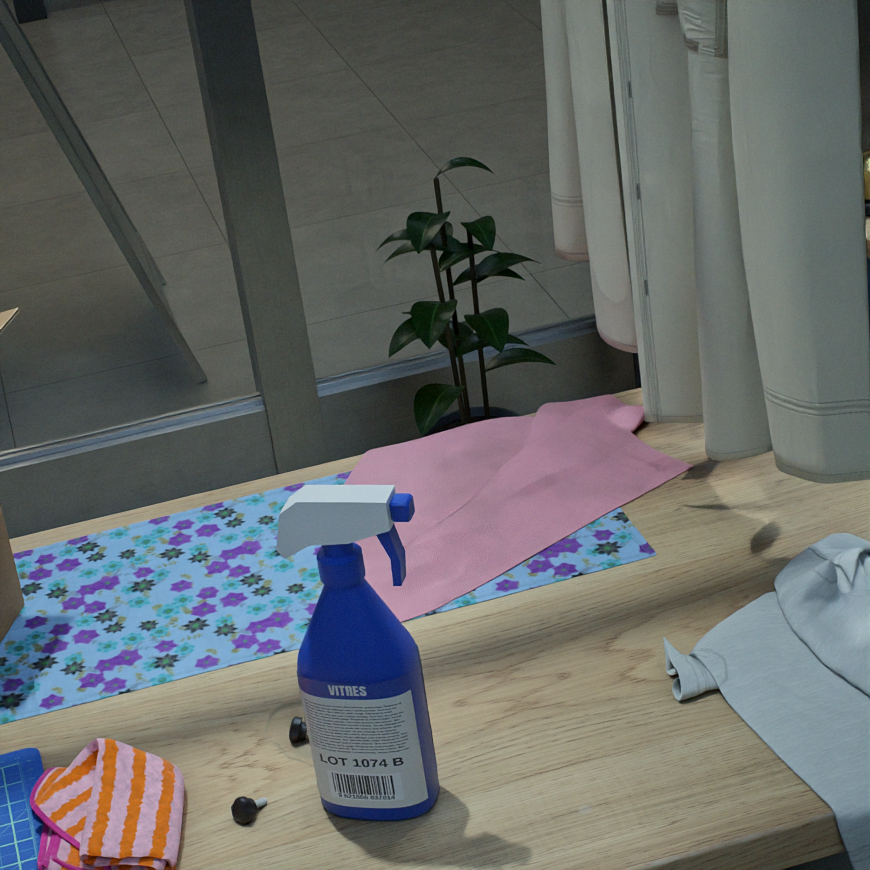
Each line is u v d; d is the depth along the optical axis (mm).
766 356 1598
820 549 1744
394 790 1507
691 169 1698
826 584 1679
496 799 1531
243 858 1508
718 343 1677
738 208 1613
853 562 1698
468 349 3602
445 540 1837
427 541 1828
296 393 3897
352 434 3986
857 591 1688
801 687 1602
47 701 1724
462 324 3670
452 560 1824
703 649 1638
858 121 1457
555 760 1564
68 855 1514
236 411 3922
